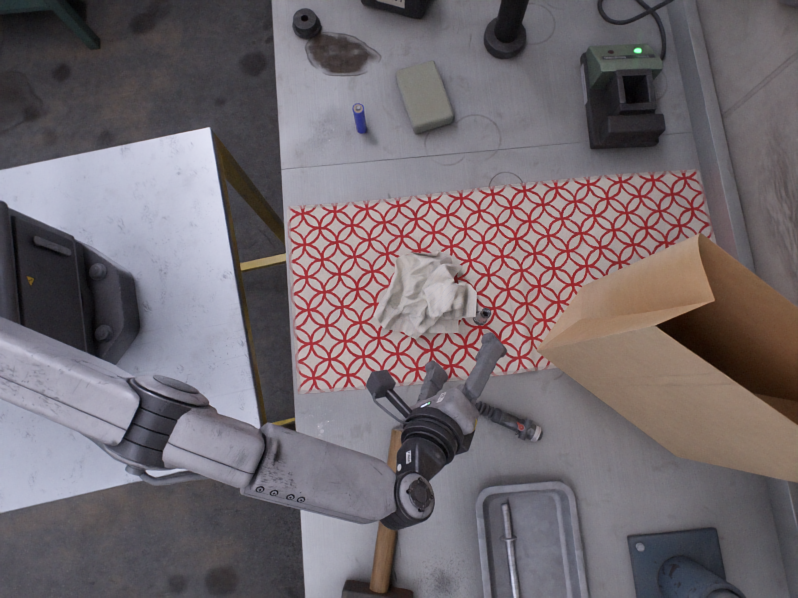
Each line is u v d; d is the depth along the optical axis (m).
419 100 0.836
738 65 0.767
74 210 0.818
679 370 0.481
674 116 0.861
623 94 0.786
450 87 0.871
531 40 0.886
